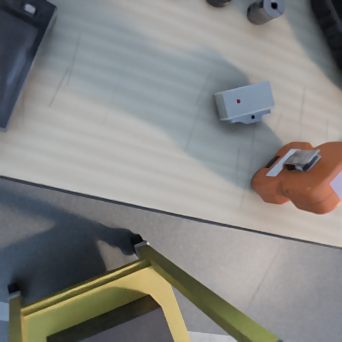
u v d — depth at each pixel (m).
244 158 0.541
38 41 0.439
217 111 0.529
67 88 0.483
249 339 0.684
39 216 1.322
